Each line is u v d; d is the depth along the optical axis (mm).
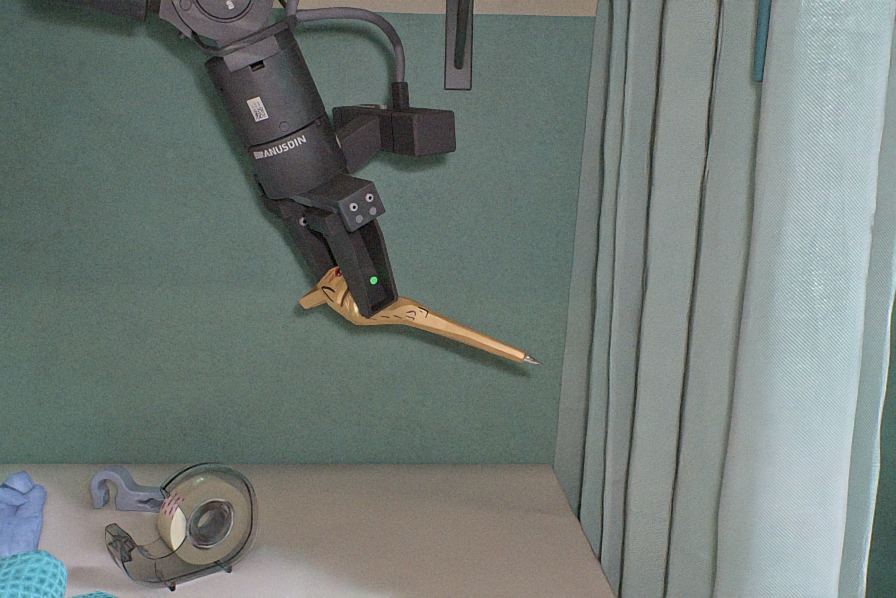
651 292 558
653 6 589
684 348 554
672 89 539
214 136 767
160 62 755
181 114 763
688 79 534
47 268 776
